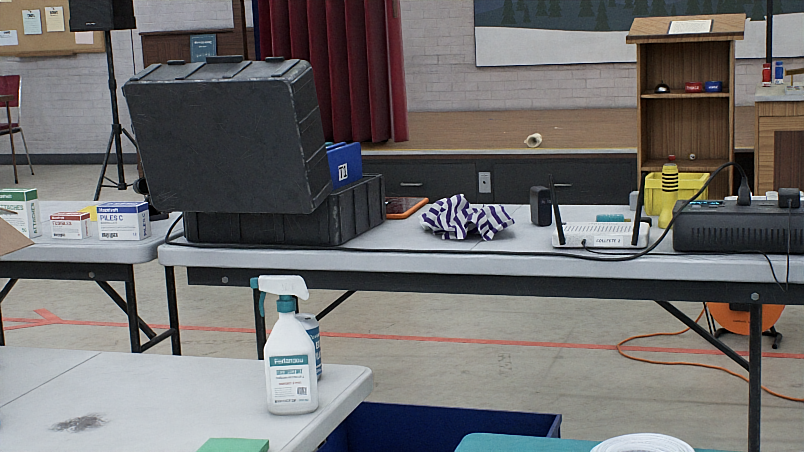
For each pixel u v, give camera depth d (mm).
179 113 2396
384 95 7075
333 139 7238
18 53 10162
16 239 2194
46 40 10058
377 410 3093
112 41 9872
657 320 4447
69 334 4653
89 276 2743
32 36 10094
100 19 6536
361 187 2650
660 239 2279
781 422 3339
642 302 4718
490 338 4315
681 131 6113
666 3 8374
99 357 2333
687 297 2303
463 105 9022
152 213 2989
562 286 2379
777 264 2204
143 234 2731
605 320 4481
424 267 2429
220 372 2197
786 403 3490
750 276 2223
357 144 2741
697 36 5647
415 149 6757
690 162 5995
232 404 2013
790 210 2213
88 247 2694
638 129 5863
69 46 9999
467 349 4192
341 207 2527
